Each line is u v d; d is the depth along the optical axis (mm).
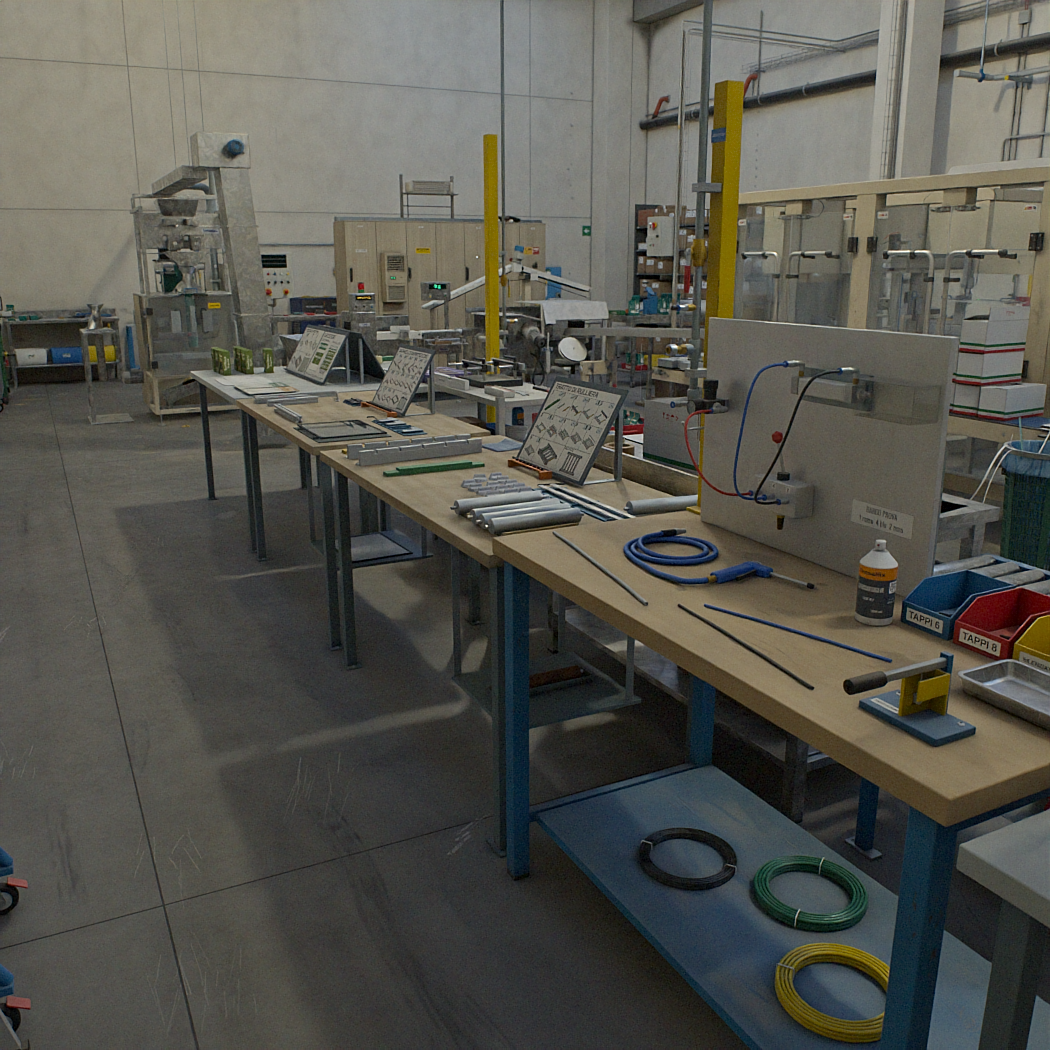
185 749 3151
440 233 12450
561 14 15189
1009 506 4720
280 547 5395
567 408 3257
